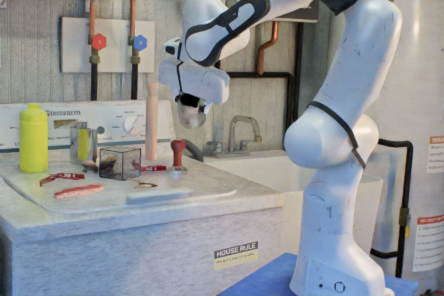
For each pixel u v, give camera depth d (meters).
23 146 1.746
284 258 1.636
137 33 2.196
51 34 2.062
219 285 1.622
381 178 2.319
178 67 1.724
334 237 1.378
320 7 2.624
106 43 2.143
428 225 2.359
